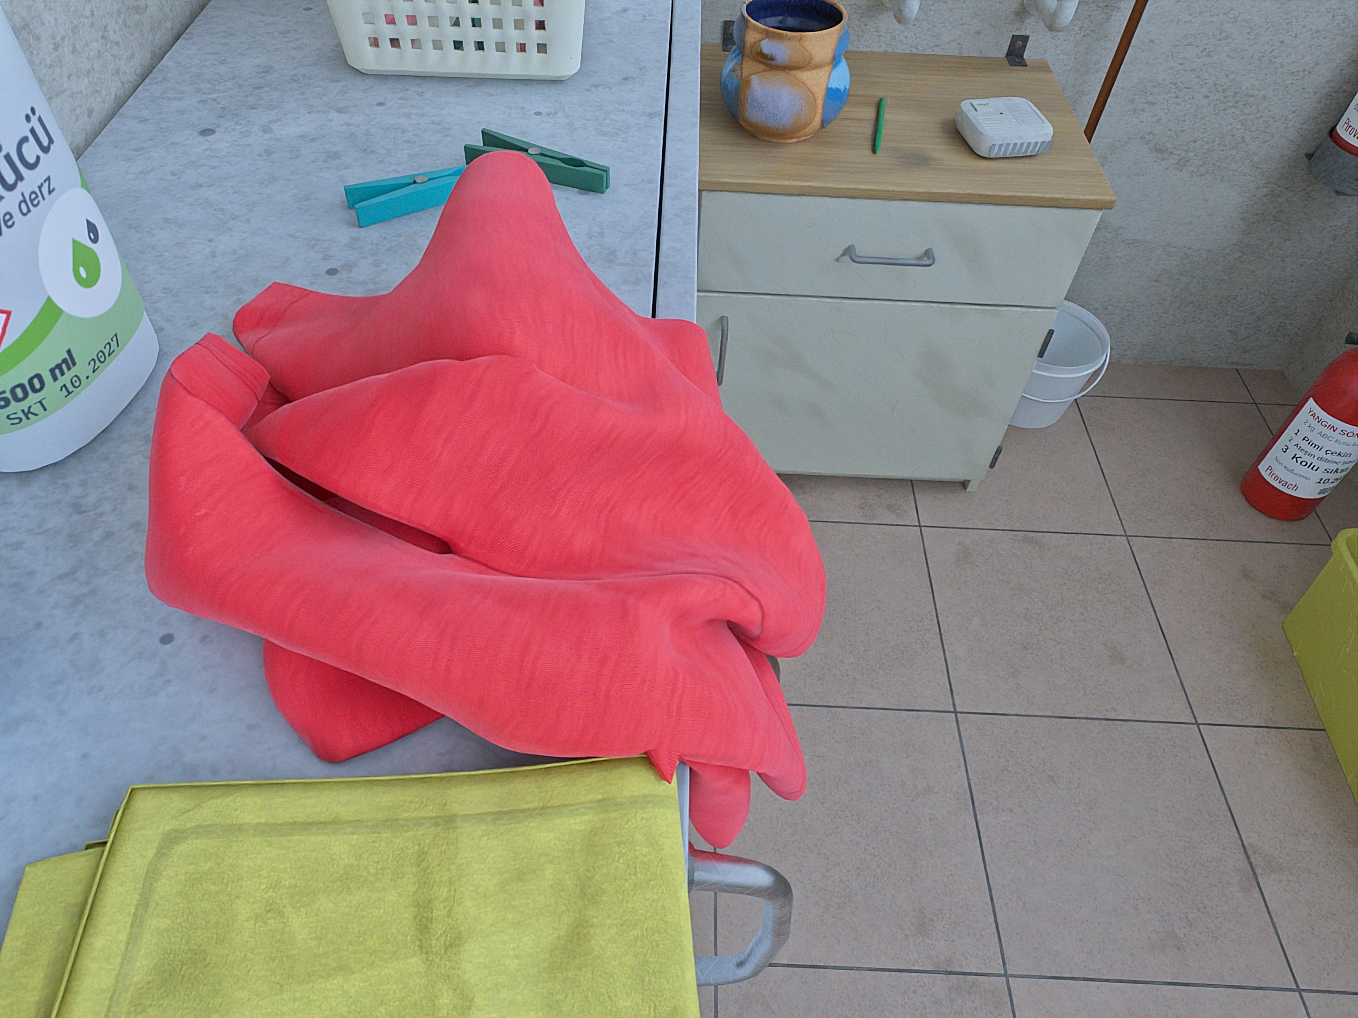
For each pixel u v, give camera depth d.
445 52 0.542
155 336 0.384
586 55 0.586
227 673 0.296
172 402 0.281
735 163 1.141
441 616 0.255
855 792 1.207
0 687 0.290
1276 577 1.466
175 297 0.416
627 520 0.319
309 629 0.252
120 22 0.537
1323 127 1.435
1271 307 1.684
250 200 0.467
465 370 0.280
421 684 0.251
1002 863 1.156
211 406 0.286
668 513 0.328
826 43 1.084
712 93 1.255
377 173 0.488
